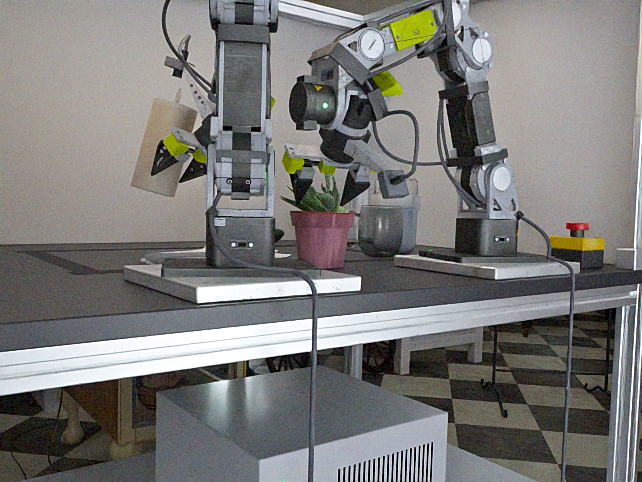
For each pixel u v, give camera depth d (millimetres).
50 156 1328
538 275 960
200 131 1008
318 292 717
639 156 1138
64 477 1308
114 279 802
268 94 772
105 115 1389
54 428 2002
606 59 1227
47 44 1311
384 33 892
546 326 4352
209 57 1525
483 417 2448
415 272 981
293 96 879
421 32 917
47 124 1321
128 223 1435
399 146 1692
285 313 678
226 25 752
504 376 3045
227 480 952
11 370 539
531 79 1362
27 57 1290
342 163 941
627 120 1195
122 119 1412
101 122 1385
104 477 1313
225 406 1098
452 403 2610
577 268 1020
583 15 1264
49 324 537
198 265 740
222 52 762
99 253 1152
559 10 1306
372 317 765
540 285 944
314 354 652
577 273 1023
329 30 1728
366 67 869
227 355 651
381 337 776
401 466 1039
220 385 1220
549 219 1332
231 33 752
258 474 879
